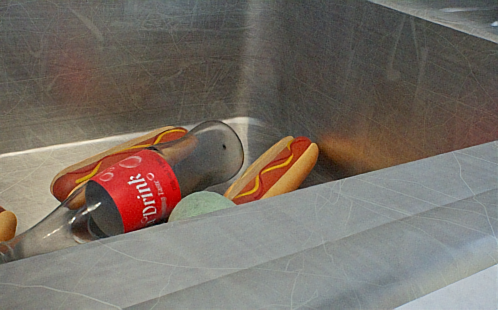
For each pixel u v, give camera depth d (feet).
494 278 0.286
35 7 1.243
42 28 1.275
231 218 0.308
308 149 1.356
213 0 1.474
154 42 1.445
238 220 0.307
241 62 1.624
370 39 1.159
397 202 0.340
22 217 1.138
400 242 0.291
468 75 0.914
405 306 0.260
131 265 0.263
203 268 0.265
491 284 0.281
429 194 0.353
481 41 0.879
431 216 0.323
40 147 1.423
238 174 1.389
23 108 1.349
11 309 0.230
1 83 1.290
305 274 0.259
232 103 1.691
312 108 1.442
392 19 1.082
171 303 0.237
